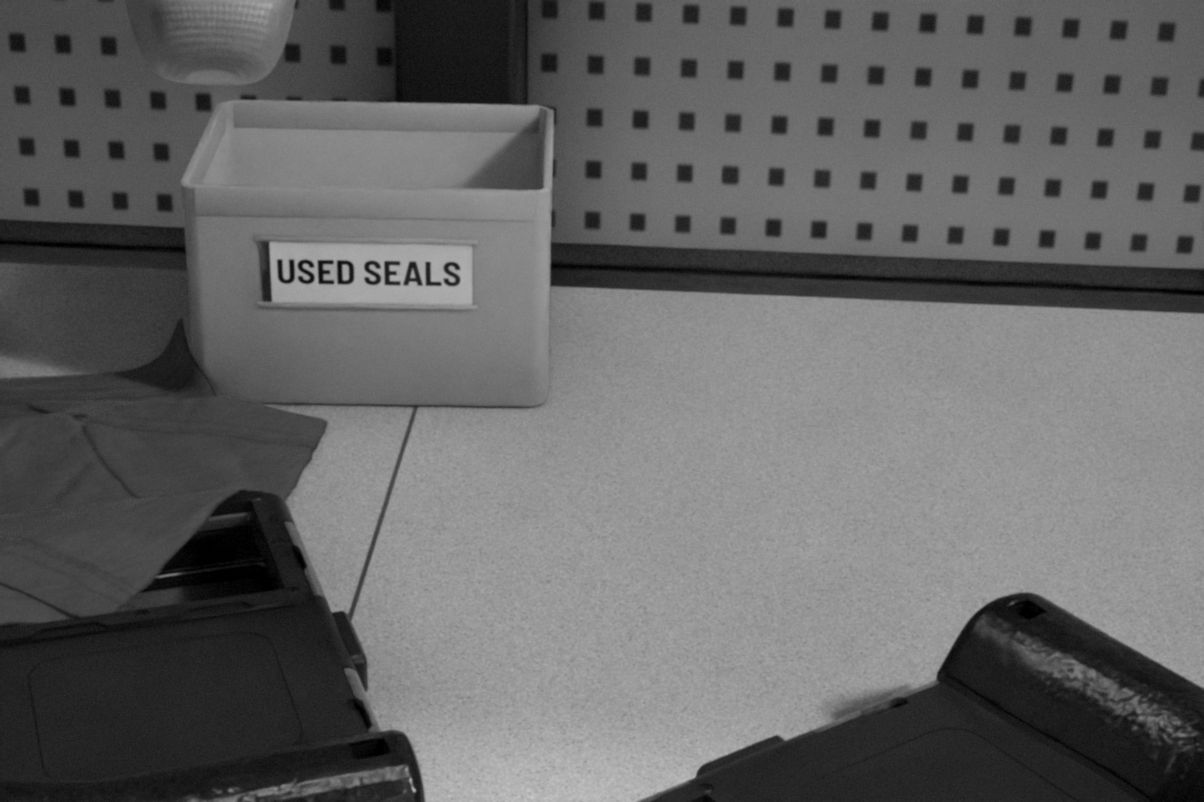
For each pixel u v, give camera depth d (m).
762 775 0.569
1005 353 0.880
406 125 0.878
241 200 0.786
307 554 0.671
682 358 0.868
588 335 0.886
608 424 0.813
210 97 0.954
